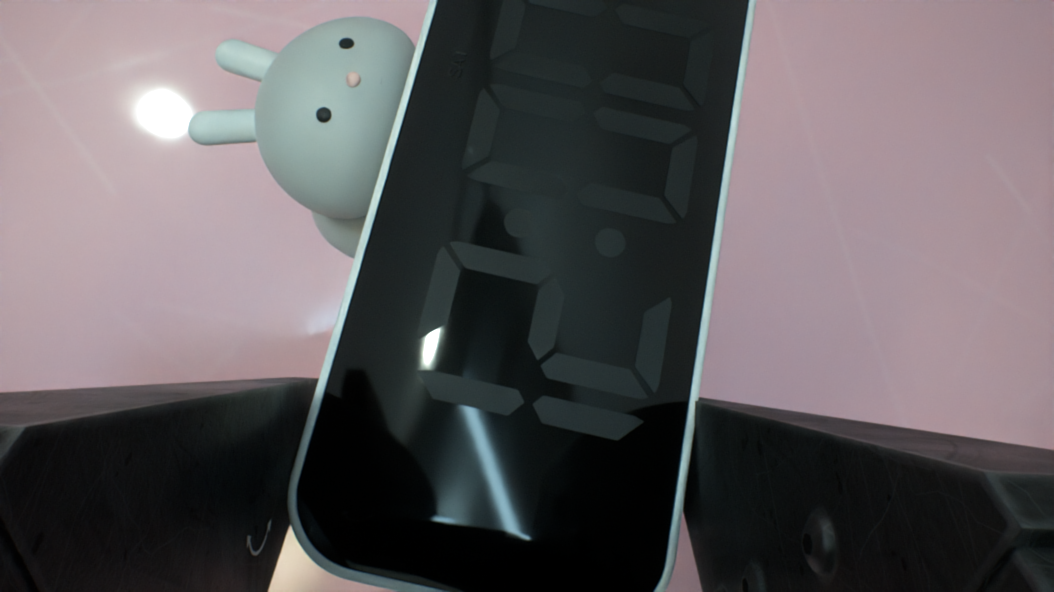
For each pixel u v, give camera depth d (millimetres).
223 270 270
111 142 274
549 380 129
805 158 285
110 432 63
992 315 281
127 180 272
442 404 127
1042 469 57
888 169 286
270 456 111
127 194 272
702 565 120
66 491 57
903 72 291
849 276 280
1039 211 287
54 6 279
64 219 270
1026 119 291
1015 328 281
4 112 273
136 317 267
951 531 57
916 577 62
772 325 277
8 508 50
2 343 263
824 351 276
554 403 128
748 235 281
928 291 281
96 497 62
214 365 266
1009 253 284
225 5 282
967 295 281
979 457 63
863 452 71
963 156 288
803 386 274
